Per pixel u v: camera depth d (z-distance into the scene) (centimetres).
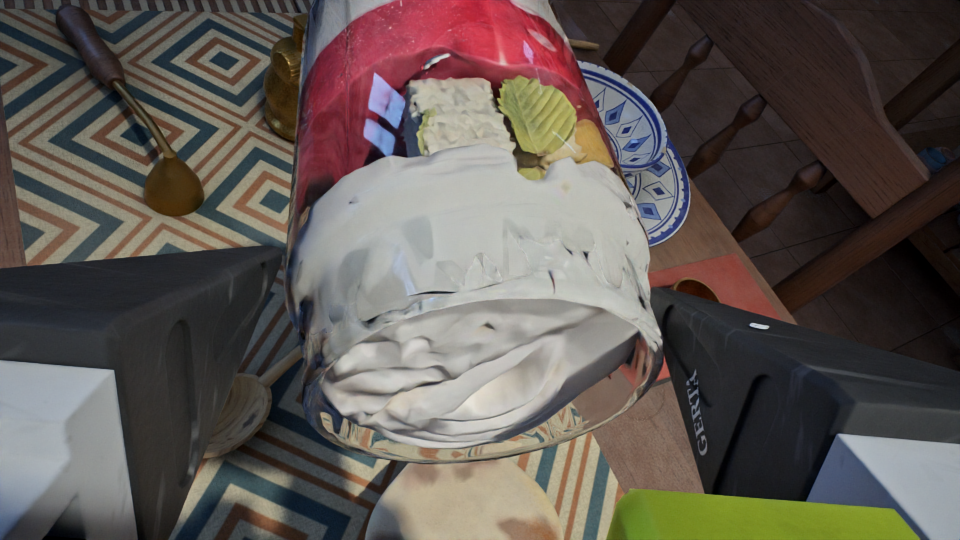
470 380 11.4
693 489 43.1
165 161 39.0
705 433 9.2
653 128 56.4
